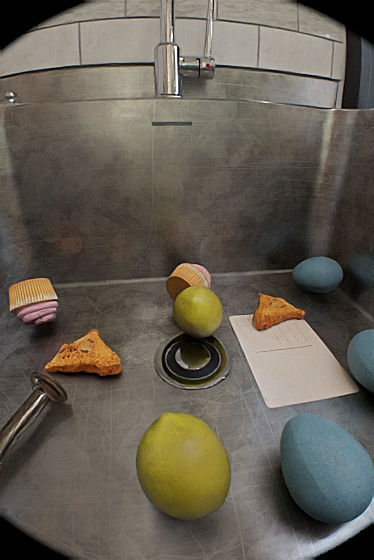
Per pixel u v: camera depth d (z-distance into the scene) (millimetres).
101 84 389
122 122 350
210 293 297
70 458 196
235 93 423
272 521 158
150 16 354
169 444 142
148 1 340
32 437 210
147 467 141
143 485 144
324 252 461
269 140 388
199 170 395
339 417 228
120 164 375
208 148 382
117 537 149
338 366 283
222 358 297
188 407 243
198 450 142
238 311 380
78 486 178
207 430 158
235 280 464
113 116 345
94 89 391
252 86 420
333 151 399
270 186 421
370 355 233
